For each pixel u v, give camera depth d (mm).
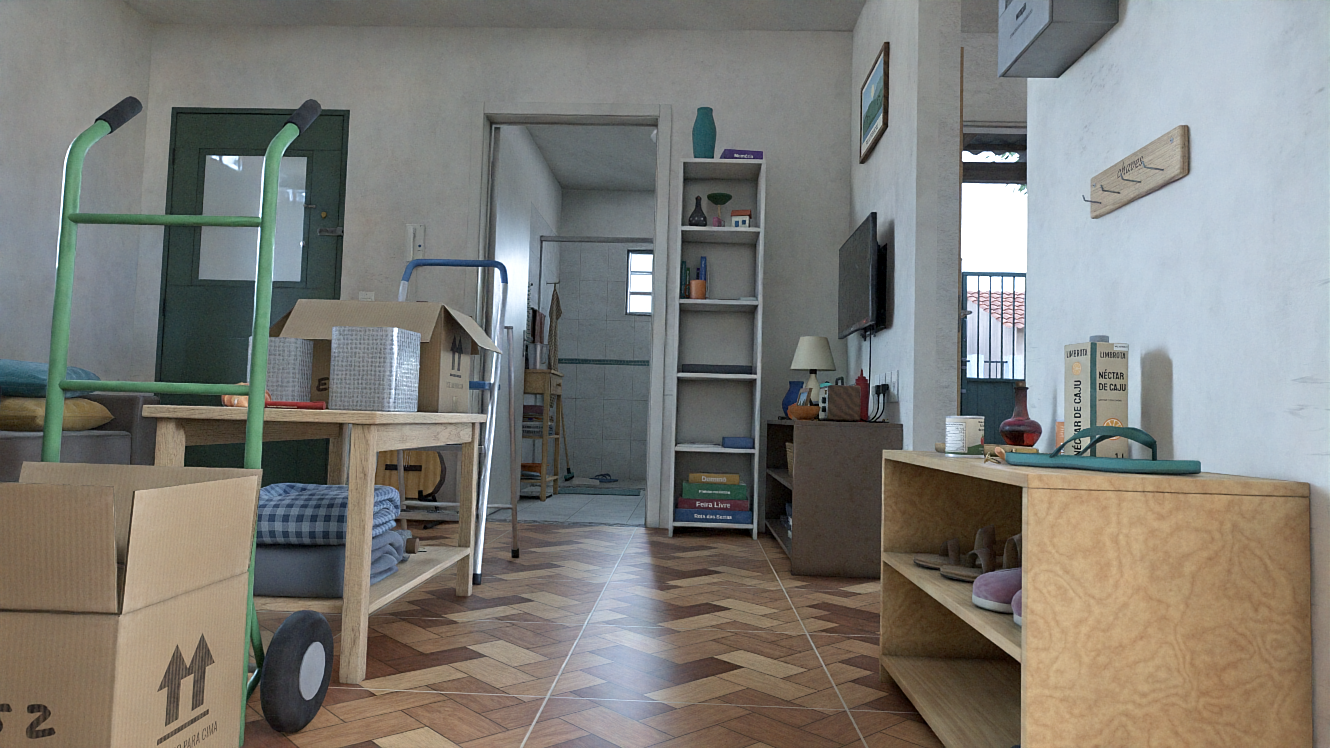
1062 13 1565
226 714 1267
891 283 3328
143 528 1055
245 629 1352
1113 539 1044
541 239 6561
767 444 4208
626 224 7535
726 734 1494
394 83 4432
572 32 4410
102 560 1013
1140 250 1461
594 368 7465
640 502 5494
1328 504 1014
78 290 4014
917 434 2941
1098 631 1039
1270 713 1025
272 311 4388
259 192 4435
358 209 4401
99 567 1014
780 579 2970
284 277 4403
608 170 6948
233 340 4385
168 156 4458
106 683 1017
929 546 1829
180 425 1767
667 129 4349
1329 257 1023
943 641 1817
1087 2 1564
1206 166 1277
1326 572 1014
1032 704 1037
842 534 3053
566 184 7409
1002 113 4286
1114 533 1045
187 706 1166
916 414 2945
